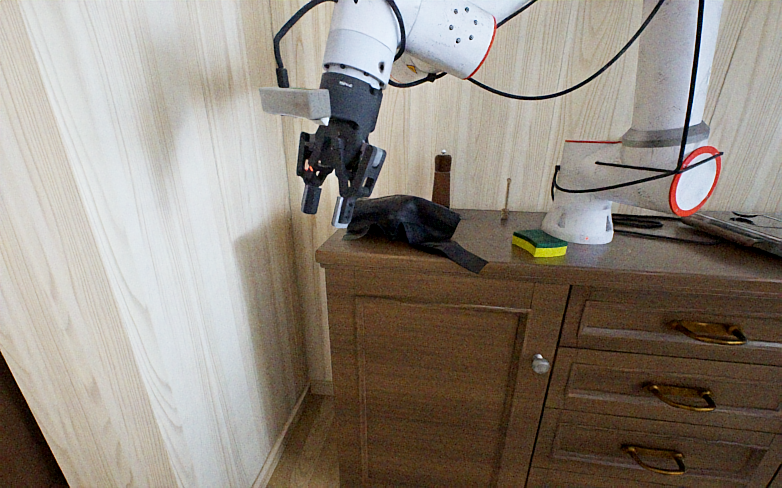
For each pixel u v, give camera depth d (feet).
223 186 2.371
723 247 2.172
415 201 2.275
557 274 1.847
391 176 3.237
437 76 1.486
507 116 2.908
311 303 3.900
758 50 2.512
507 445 2.429
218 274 2.371
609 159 1.940
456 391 2.350
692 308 1.866
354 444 2.648
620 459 2.353
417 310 2.158
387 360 2.337
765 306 1.815
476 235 2.353
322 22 2.848
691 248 2.144
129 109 1.620
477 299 2.042
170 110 1.867
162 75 1.800
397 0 1.084
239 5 2.438
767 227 2.192
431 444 2.567
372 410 2.526
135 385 1.807
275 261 3.228
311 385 4.301
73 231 1.495
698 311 1.865
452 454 2.574
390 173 3.228
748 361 1.942
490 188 3.147
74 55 1.365
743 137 2.722
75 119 1.382
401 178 3.230
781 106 2.614
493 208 3.211
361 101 1.133
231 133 2.429
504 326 2.111
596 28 2.600
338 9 1.087
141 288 1.744
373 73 1.119
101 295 1.609
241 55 2.497
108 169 1.533
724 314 1.863
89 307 1.648
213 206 2.276
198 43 2.052
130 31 1.602
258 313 2.960
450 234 2.225
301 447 3.605
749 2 2.426
